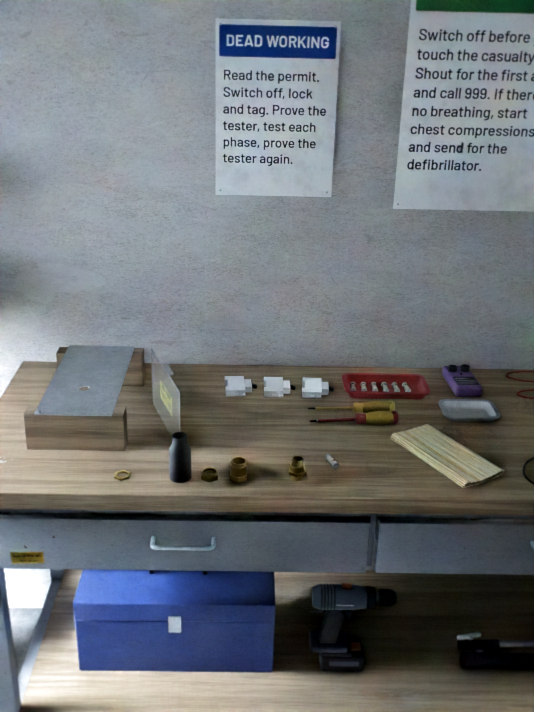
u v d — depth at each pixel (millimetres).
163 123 2069
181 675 2141
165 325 2286
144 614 2074
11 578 2624
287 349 2319
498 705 2075
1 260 2206
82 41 1990
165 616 2077
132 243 2191
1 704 1995
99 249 2197
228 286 2242
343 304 2267
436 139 2088
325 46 1996
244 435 1950
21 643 2529
